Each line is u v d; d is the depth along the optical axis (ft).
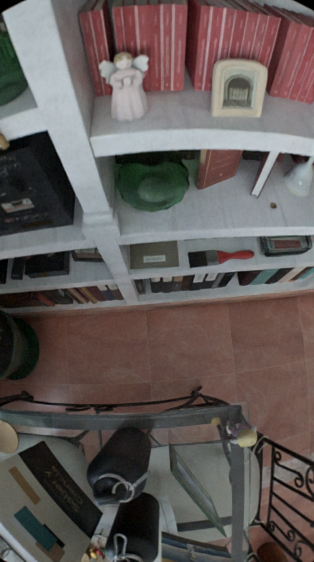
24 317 4.481
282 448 2.158
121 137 1.251
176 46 1.023
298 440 3.843
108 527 1.534
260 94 1.126
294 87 1.238
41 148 1.399
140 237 2.148
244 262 3.000
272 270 3.543
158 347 4.372
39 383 4.203
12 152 1.240
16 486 1.072
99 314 4.529
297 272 3.719
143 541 0.976
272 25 0.818
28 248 2.110
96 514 1.488
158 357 4.327
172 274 3.059
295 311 4.491
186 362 4.299
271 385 4.153
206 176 2.055
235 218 2.138
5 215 1.807
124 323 4.484
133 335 4.429
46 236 2.118
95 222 1.912
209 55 1.080
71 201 2.067
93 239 2.074
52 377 4.236
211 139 1.302
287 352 4.298
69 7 0.637
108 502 0.859
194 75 1.256
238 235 2.229
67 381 4.221
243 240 3.074
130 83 1.042
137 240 2.194
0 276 2.915
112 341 4.405
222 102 1.177
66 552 0.882
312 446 3.786
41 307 4.234
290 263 2.996
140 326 4.468
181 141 1.313
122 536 0.981
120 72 0.987
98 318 4.511
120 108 1.175
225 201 2.183
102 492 0.933
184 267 2.991
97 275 3.100
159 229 2.114
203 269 2.986
